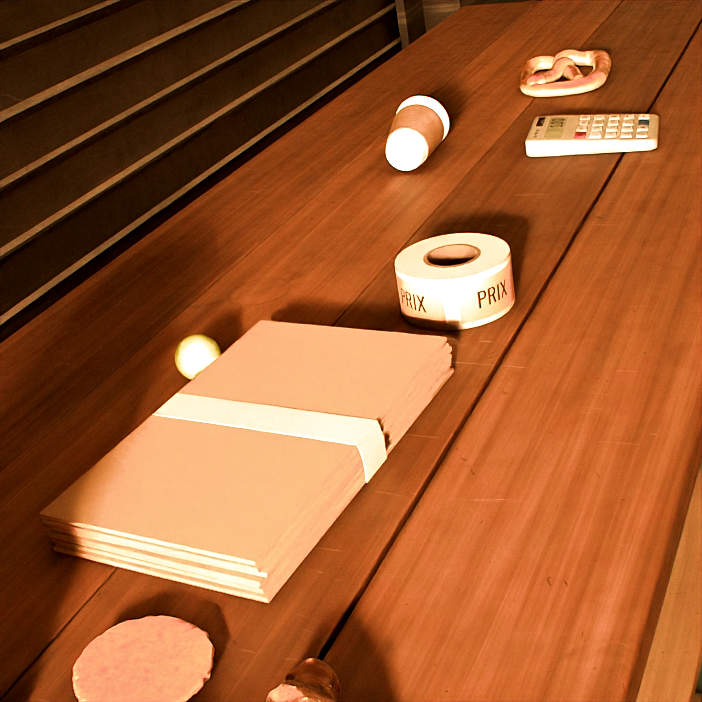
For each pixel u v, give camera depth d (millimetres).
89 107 1305
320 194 1249
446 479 713
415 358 802
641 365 800
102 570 684
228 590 642
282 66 1720
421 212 1147
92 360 957
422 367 792
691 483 704
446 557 642
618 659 548
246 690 571
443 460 736
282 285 1035
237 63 1601
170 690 561
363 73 1991
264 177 1339
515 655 562
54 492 774
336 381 791
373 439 726
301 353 838
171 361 930
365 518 690
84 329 1020
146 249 1182
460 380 824
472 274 879
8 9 1171
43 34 1207
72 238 1291
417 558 646
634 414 744
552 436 737
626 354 818
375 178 1268
